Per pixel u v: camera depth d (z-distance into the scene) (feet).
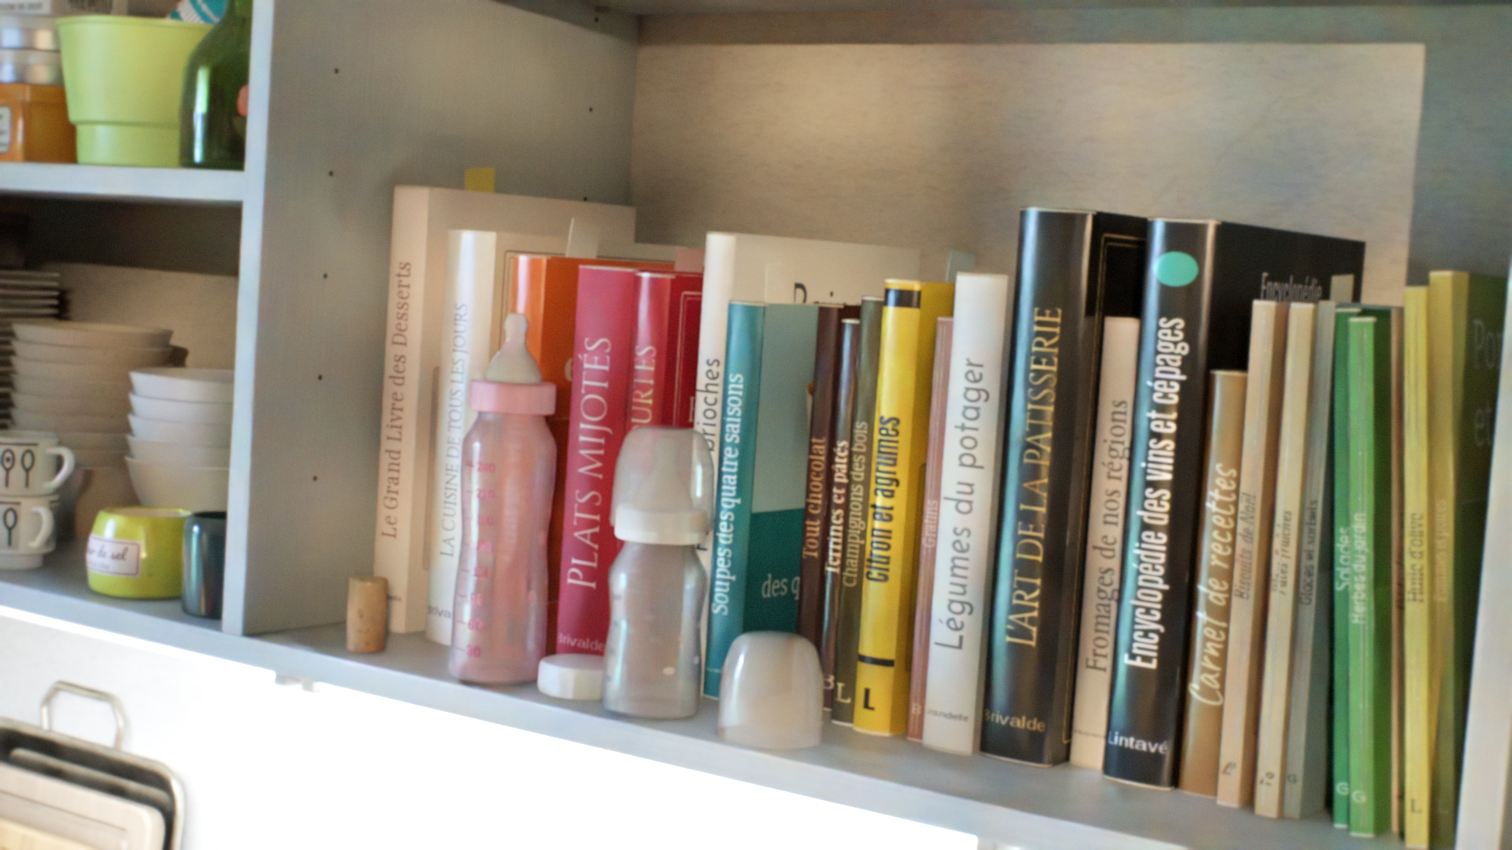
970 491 3.709
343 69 4.443
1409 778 3.281
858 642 3.888
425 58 4.635
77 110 4.768
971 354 3.701
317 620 4.536
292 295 4.390
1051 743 3.673
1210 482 3.516
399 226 4.502
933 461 3.777
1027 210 3.660
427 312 4.501
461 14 4.712
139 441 5.165
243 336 4.341
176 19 4.800
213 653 4.415
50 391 5.413
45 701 6.527
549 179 5.005
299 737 5.975
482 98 4.793
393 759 5.770
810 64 4.960
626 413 4.169
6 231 5.809
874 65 4.862
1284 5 4.266
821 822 4.992
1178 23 4.442
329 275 4.468
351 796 5.864
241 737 6.110
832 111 4.929
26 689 6.666
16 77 4.969
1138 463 3.567
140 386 5.179
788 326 4.060
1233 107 4.379
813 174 4.963
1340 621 3.373
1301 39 4.293
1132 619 3.578
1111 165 4.536
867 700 3.853
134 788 6.364
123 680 6.399
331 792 5.908
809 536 4.036
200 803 6.216
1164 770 3.556
